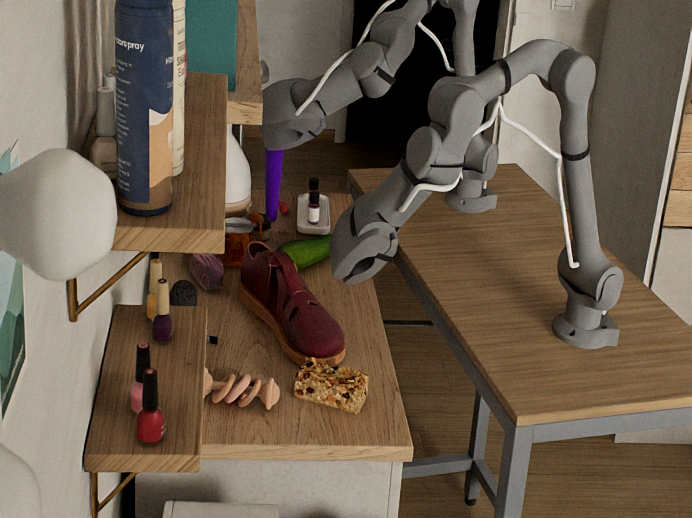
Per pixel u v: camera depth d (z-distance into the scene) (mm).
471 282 1996
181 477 1534
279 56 5140
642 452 3202
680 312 3139
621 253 3204
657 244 3043
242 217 2203
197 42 1392
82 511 1111
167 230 881
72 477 1024
